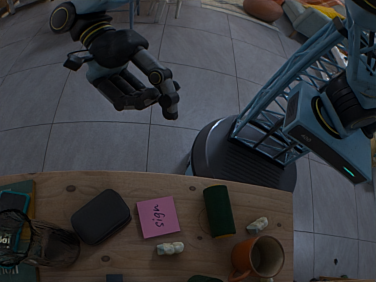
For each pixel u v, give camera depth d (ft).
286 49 4.557
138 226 1.403
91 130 3.356
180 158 3.861
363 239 5.451
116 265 1.376
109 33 0.622
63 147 3.236
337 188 5.057
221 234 1.398
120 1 0.452
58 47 2.796
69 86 3.101
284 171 3.375
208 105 3.953
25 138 2.980
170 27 3.527
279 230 1.707
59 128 3.170
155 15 3.083
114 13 3.000
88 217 1.229
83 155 3.361
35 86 2.850
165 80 0.828
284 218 1.717
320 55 1.172
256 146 3.025
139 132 3.612
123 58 0.726
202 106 3.918
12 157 2.942
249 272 1.327
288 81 1.680
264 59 4.318
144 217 1.379
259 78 4.282
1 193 1.044
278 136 2.654
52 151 3.182
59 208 1.248
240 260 1.416
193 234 1.509
